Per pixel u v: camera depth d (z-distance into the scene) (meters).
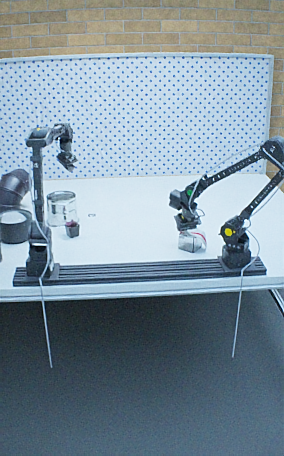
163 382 2.580
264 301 3.280
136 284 1.936
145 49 2.836
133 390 2.526
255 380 2.567
